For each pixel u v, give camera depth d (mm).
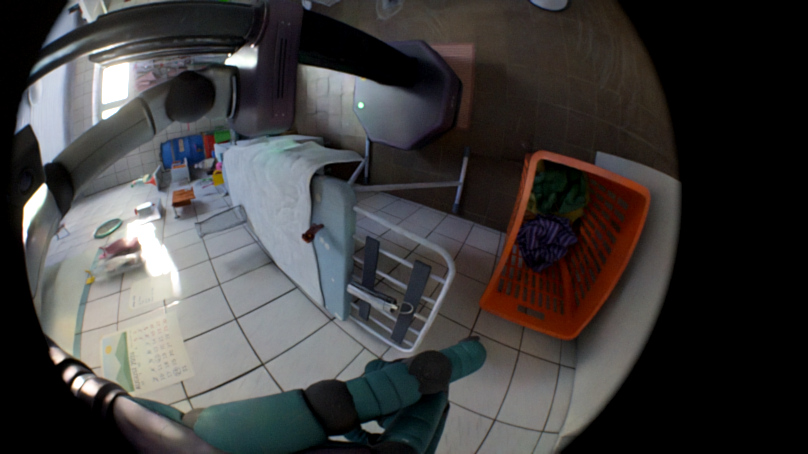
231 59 356
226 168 801
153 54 210
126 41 101
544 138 566
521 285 422
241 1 1385
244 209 726
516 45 511
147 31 115
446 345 350
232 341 347
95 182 1141
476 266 605
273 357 330
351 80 1248
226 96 361
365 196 1237
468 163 873
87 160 134
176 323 341
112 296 310
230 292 493
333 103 1429
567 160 215
